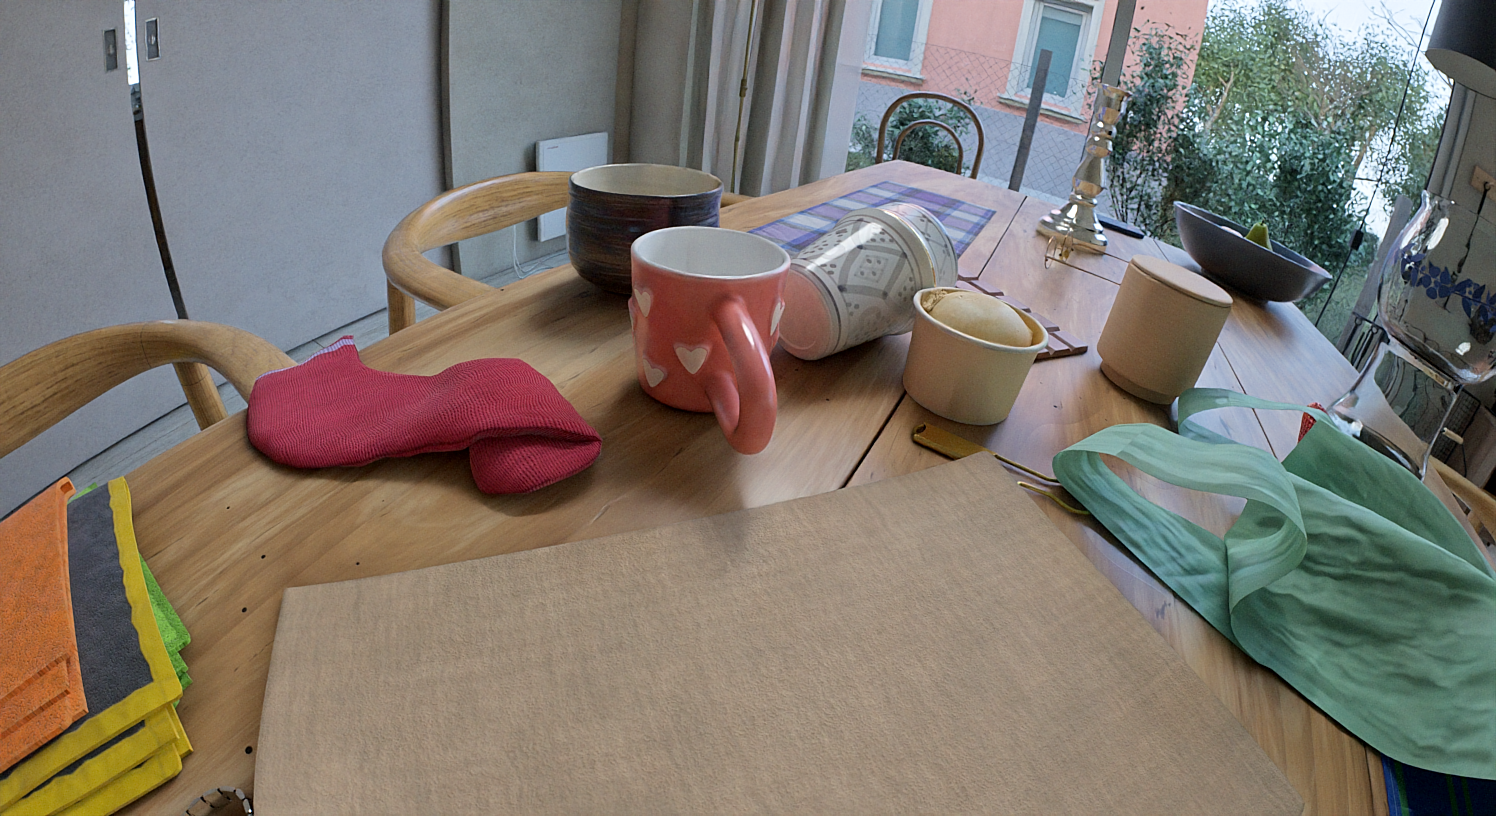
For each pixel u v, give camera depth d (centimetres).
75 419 96.6
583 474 23.3
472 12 164.2
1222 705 15.5
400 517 19.8
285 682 12.7
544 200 87.7
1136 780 13.4
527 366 26.1
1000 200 90.4
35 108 59.2
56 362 31.6
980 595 19.6
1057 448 28.9
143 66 83.0
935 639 17.8
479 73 180.1
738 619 17.9
